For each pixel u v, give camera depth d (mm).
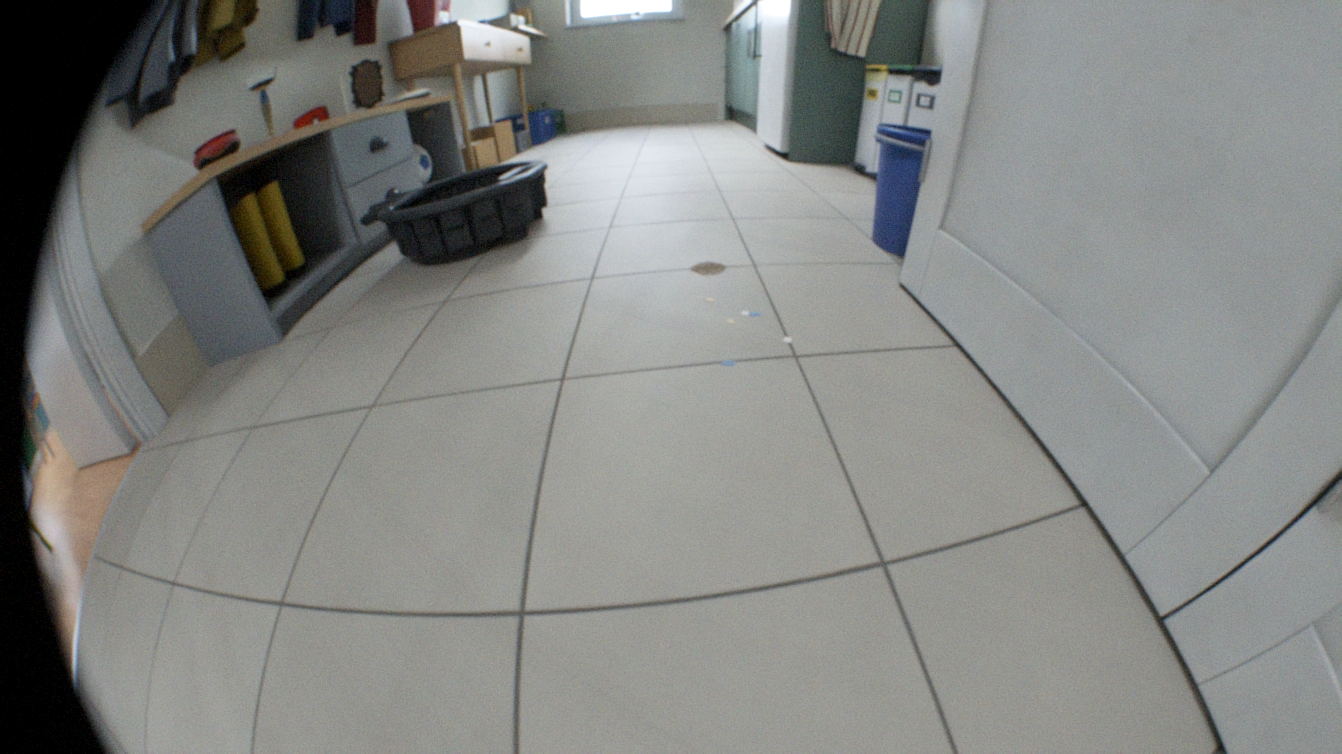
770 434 443
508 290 679
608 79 2866
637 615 294
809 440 439
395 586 275
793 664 274
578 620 285
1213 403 232
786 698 255
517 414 444
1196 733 191
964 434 458
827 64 1359
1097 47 241
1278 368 171
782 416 464
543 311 617
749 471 405
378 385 469
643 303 639
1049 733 223
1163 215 247
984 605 307
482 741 204
